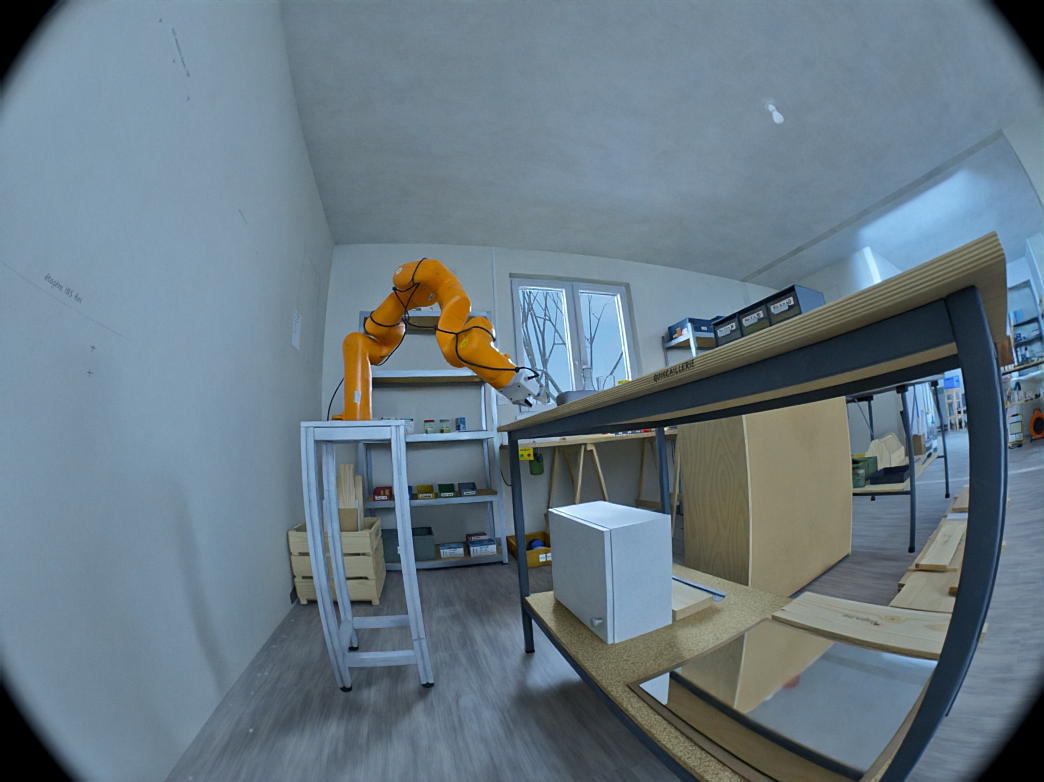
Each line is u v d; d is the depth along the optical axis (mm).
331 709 684
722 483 1229
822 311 213
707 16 956
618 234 3006
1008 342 1323
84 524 308
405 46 1147
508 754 578
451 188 2276
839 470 1301
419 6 945
